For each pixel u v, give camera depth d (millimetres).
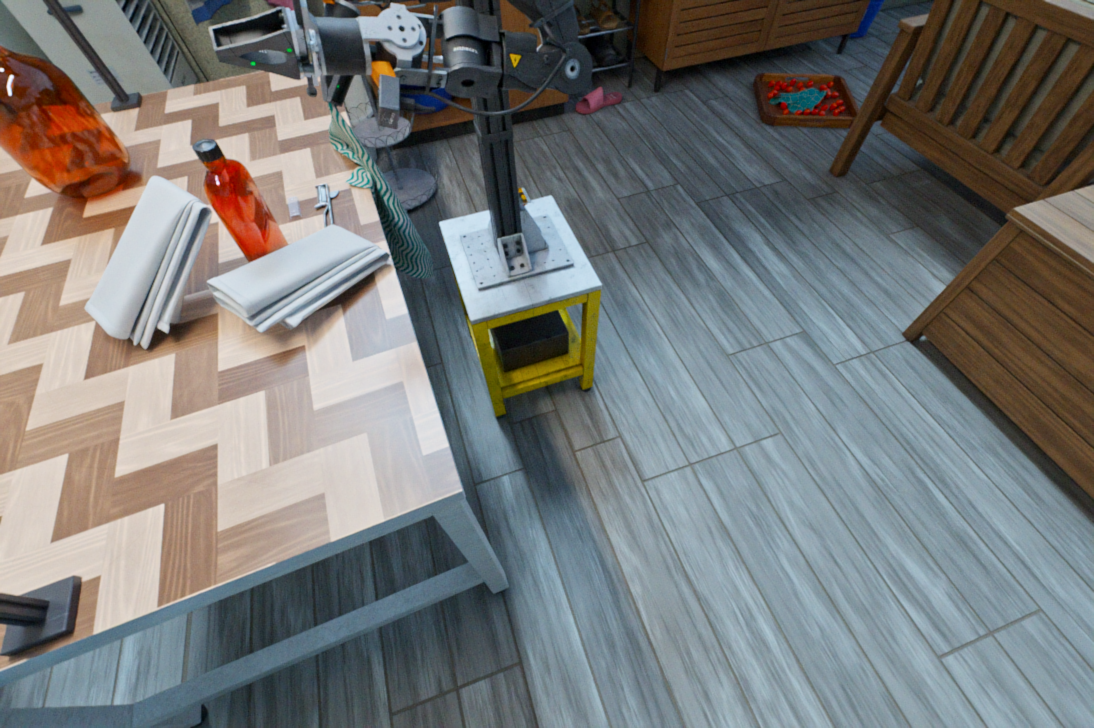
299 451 606
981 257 1275
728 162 2163
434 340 1622
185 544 543
